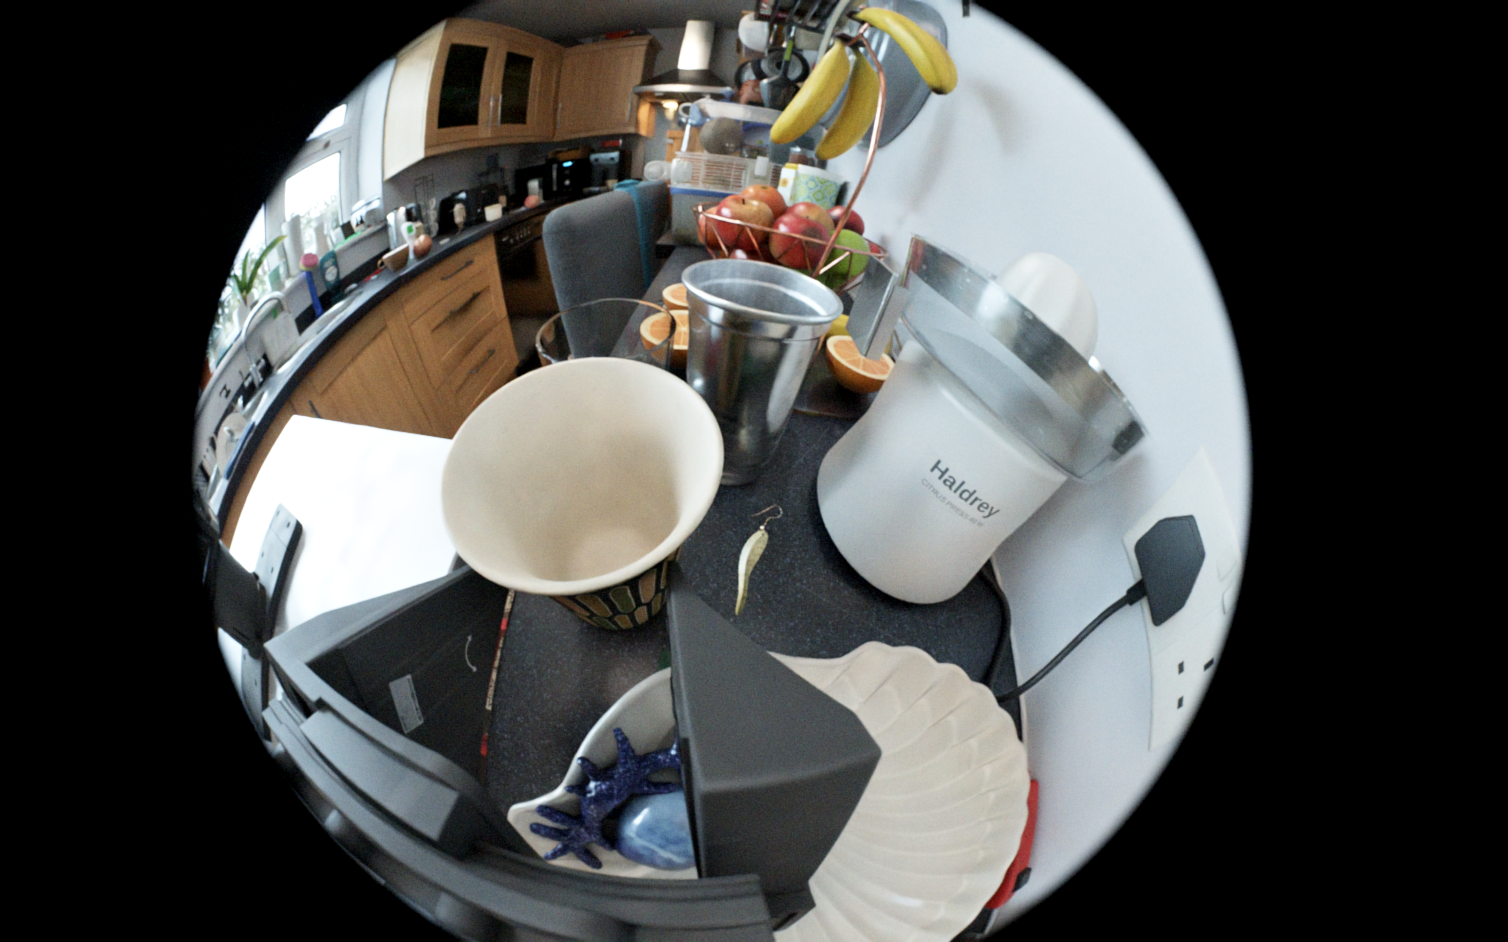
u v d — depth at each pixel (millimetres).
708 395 167
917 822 83
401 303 598
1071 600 121
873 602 183
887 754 113
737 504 216
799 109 209
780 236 316
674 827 77
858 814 92
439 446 159
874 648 134
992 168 147
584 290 451
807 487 233
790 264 341
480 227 877
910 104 203
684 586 76
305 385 298
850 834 85
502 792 85
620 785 86
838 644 165
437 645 51
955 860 56
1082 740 61
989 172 153
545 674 134
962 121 147
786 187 582
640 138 1532
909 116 226
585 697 131
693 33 714
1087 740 57
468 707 55
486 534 83
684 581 80
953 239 245
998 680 147
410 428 783
